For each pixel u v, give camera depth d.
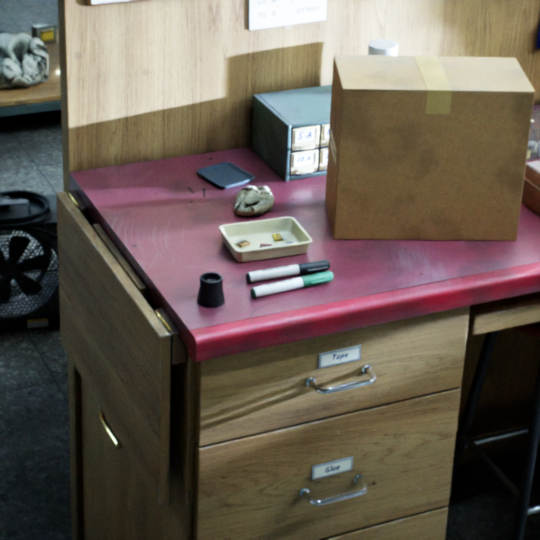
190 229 2.380
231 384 2.179
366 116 2.280
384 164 2.318
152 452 2.239
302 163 2.560
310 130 2.538
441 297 2.242
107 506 2.695
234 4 2.558
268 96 2.629
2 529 3.017
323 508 2.367
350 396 2.291
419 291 2.232
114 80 2.520
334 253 2.329
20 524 3.033
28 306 3.732
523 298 2.401
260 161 2.633
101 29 2.470
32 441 3.292
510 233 2.391
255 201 2.435
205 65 2.584
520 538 2.828
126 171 2.568
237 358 2.164
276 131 2.562
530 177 2.489
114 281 2.287
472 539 3.057
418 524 2.478
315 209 2.468
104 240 2.376
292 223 2.378
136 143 2.590
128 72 2.525
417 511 2.464
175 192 2.502
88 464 2.777
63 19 2.443
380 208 2.352
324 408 2.279
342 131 2.288
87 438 2.755
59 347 3.649
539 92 2.934
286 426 2.269
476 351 3.161
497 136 2.312
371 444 2.354
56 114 4.975
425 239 2.383
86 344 2.496
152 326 2.146
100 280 2.358
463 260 2.329
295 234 2.366
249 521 2.310
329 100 2.626
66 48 2.458
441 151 2.316
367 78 2.300
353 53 2.706
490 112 2.293
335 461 2.333
